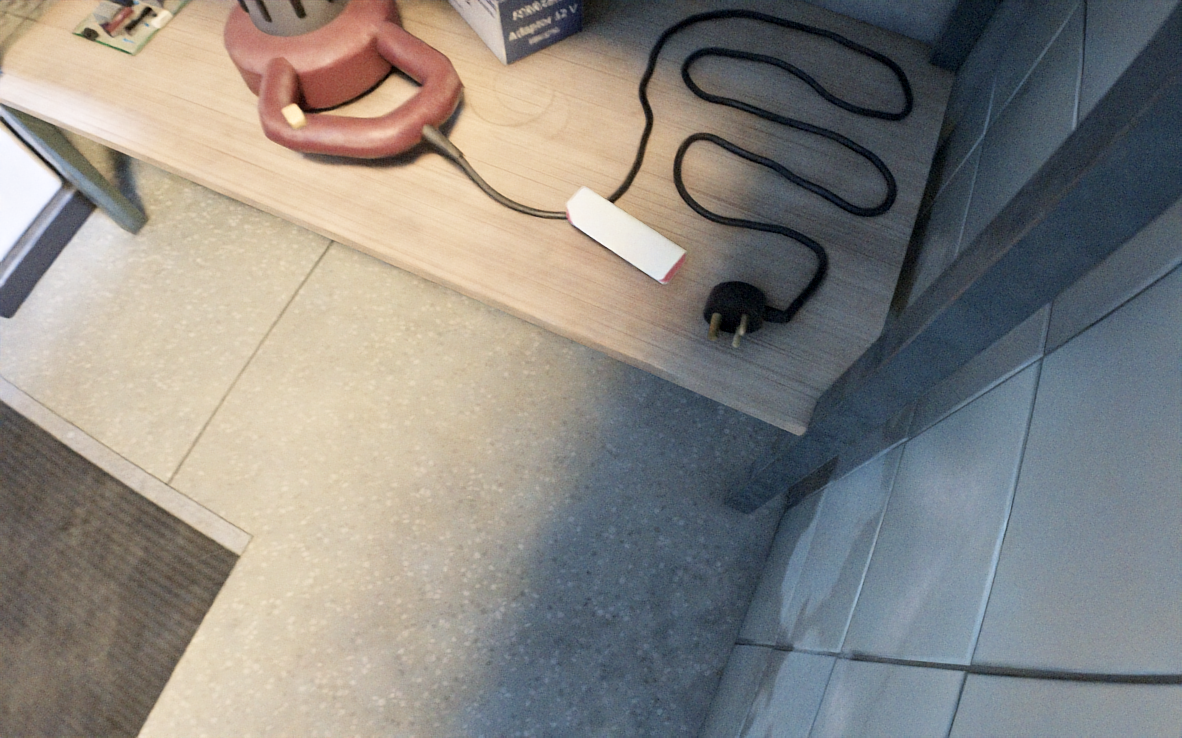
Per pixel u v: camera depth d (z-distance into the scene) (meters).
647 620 0.683
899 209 0.516
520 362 0.799
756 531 0.715
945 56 0.563
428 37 0.604
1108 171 0.176
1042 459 0.259
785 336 0.477
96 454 0.766
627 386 0.783
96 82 0.604
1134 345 0.224
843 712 0.340
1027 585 0.232
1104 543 0.198
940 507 0.339
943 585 0.298
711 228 0.513
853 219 0.513
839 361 0.468
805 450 0.478
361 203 0.533
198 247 0.879
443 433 0.768
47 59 0.624
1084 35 0.381
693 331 0.480
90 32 0.618
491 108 0.567
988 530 0.279
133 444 0.773
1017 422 0.294
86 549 0.722
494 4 0.524
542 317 0.488
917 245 0.628
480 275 0.503
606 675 0.664
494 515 0.730
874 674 0.326
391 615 0.692
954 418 0.371
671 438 0.757
